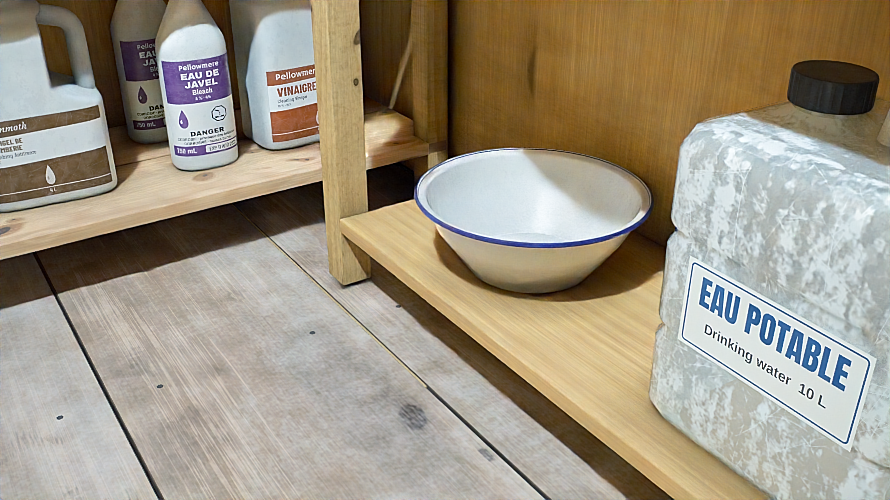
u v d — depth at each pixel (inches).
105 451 32.09
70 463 31.49
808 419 21.88
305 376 36.30
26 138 39.94
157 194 43.02
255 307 41.14
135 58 46.71
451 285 35.25
